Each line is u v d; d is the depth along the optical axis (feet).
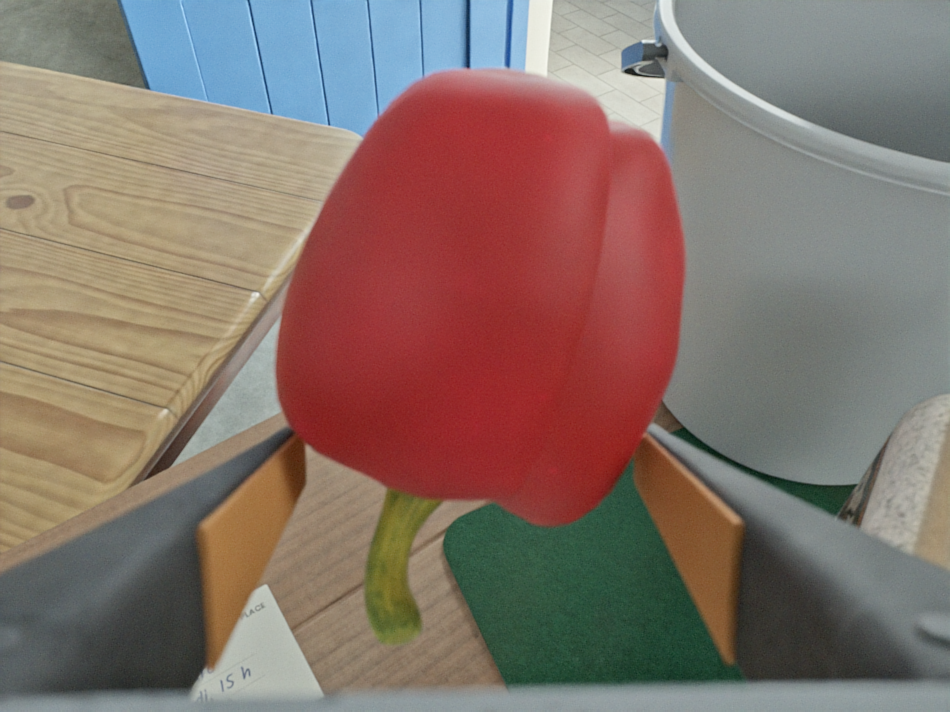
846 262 1.133
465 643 1.365
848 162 0.997
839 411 1.373
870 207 1.053
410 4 5.933
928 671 0.208
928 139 1.714
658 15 1.261
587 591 1.426
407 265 0.401
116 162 3.110
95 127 3.282
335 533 1.506
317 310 0.416
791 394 1.384
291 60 5.669
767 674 0.303
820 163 1.052
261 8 5.304
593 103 0.413
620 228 0.420
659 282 0.438
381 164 0.410
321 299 0.415
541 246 0.394
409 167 0.404
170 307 2.556
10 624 0.227
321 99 6.014
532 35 7.189
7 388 2.306
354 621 1.387
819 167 1.057
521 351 0.405
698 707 0.166
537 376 0.413
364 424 0.418
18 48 8.950
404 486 0.439
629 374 0.435
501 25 6.503
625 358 0.431
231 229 2.841
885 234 1.071
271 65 5.605
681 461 0.431
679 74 1.172
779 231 1.168
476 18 6.316
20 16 9.505
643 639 1.367
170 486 1.568
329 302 0.413
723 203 1.230
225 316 2.534
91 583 0.256
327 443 0.436
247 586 0.383
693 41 1.514
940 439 0.792
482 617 1.387
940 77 1.641
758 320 1.311
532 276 0.396
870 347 1.235
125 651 0.254
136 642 0.262
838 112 1.766
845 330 1.226
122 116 3.346
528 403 0.417
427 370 0.406
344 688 1.308
